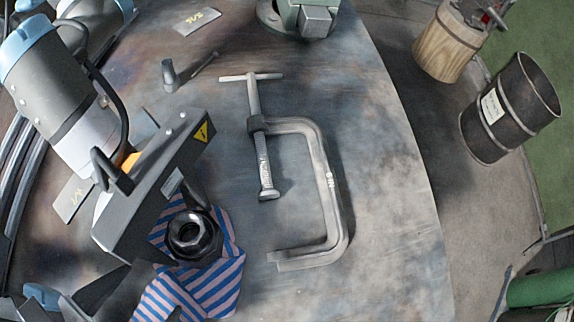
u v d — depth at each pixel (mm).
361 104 503
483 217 1451
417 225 426
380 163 460
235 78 461
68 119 156
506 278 1258
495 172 1611
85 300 201
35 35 116
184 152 193
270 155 437
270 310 347
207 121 207
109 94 194
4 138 342
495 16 1174
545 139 1329
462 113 1709
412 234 419
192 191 293
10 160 330
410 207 437
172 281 331
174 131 195
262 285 360
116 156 194
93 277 317
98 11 215
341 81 518
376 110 503
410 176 460
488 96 1372
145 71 469
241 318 337
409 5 2260
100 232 151
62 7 185
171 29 520
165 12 542
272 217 401
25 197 327
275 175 426
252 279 362
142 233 168
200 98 460
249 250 377
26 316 115
